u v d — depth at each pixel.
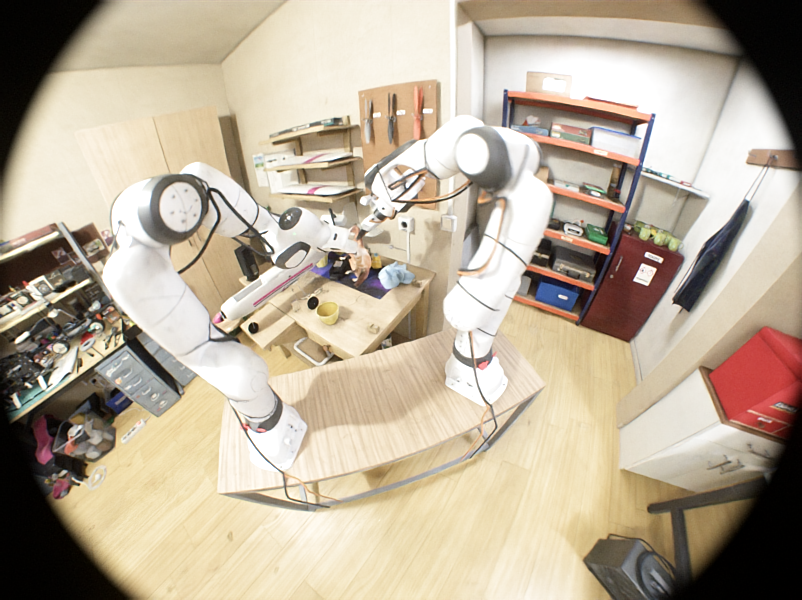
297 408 0.659
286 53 0.972
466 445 1.226
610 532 0.635
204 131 1.248
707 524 0.469
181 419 1.211
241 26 0.858
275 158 1.534
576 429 1.178
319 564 0.671
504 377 0.727
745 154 0.558
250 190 2.005
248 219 0.418
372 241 1.470
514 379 0.724
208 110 1.197
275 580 0.577
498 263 0.448
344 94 0.993
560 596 0.477
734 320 0.488
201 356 0.360
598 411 1.240
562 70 1.208
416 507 0.940
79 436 0.709
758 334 0.386
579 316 1.897
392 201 0.692
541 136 1.355
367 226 0.814
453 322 0.518
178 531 0.640
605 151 1.143
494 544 0.735
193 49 0.901
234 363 0.355
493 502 0.920
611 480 0.850
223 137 1.631
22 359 0.453
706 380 0.565
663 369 0.875
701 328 0.669
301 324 1.015
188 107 1.237
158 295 0.236
